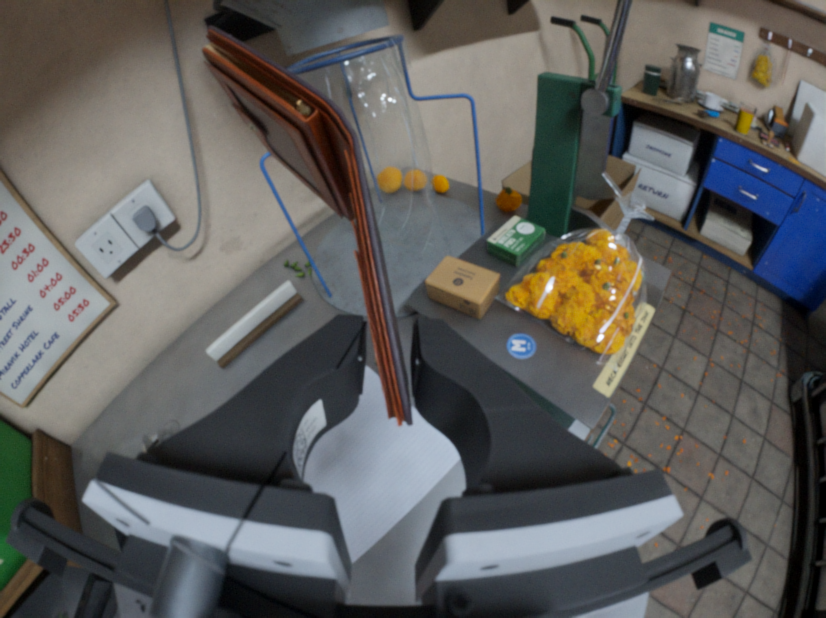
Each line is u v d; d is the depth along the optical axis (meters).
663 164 1.359
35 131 0.251
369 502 0.359
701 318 1.205
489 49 0.802
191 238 0.552
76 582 0.293
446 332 0.098
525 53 0.913
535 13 0.828
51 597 0.263
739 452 0.818
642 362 1.172
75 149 0.317
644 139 1.361
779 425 0.796
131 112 0.358
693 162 1.375
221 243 0.604
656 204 1.525
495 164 1.130
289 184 0.648
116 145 0.367
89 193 0.369
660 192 1.458
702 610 0.543
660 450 0.945
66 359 0.439
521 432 0.065
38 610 0.237
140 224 0.422
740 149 0.898
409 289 0.550
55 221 0.341
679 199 1.388
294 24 0.275
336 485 0.379
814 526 0.444
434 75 0.737
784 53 0.627
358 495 0.367
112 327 0.498
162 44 0.329
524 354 0.352
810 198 0.710
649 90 1.175
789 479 0.657
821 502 0.482
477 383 0.078
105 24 0.243
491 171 1.135
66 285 0.388
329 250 0.665
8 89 0.182
